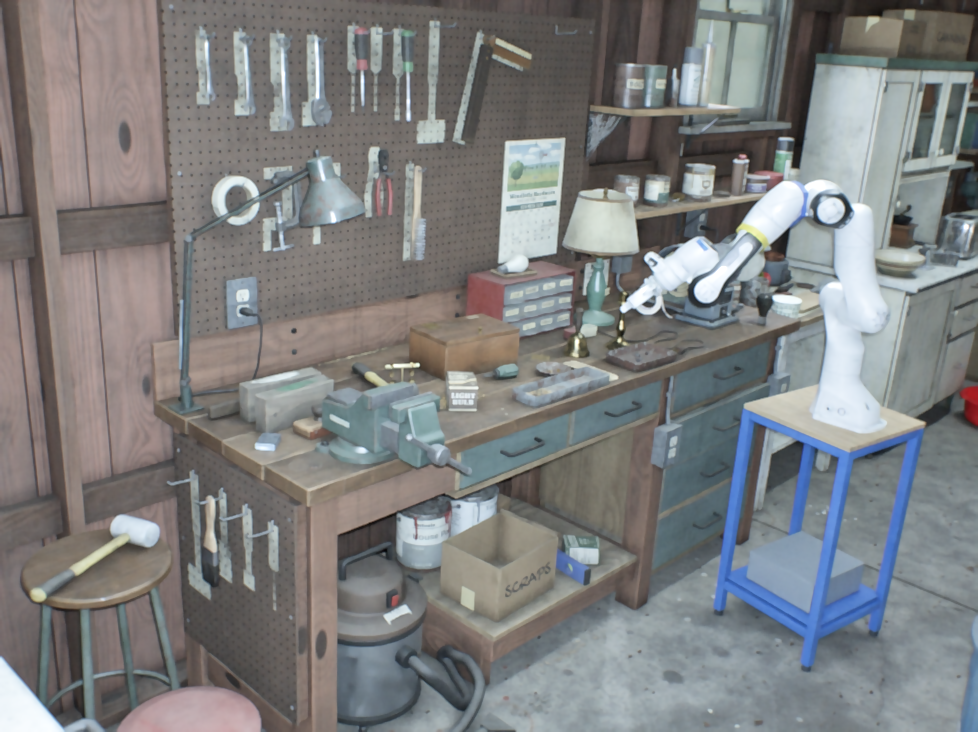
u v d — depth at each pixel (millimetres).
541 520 3353
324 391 2331
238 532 2232
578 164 3264
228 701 2105
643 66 3180
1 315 2165
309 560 2109
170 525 2638
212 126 2270
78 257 2255
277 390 2254
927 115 4690
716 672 2928
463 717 2591
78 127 2176
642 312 3384
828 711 2785
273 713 2401
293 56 2374
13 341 2200
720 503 3458
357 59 2470
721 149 4112
